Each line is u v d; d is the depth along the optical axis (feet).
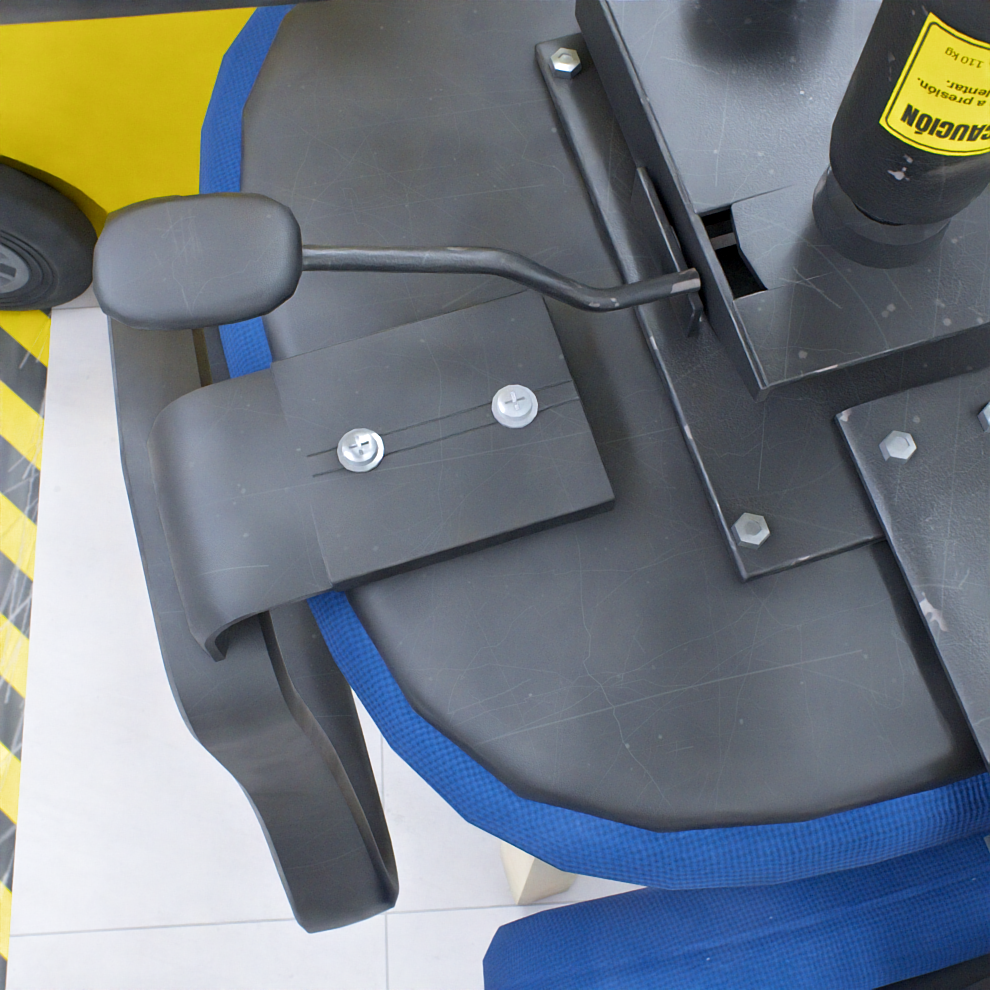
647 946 1.752
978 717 1.293
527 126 1.602
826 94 1.439
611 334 1.503
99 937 3.000
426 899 3.018
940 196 1.213
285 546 1.375
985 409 1.385
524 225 1.553
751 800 1.326
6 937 3.002
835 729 1.344
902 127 1.139
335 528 1.379
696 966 1.713
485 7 1.665
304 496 1.392
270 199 1.290
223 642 1.483
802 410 1.443
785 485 1.413
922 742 1.339
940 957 1.688
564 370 1.437
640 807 1.328
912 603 1.390
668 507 1.429
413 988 2.948
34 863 3.062
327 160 1.587
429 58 1.638
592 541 1.416
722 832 1.344
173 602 1.536
